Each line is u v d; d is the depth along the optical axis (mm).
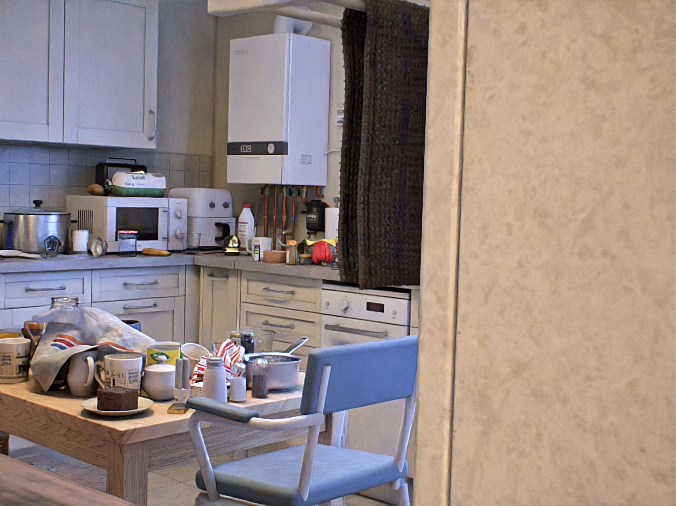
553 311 311
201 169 5202
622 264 295
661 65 285
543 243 313
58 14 4170
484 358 330
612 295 297
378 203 740
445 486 343
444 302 341
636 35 290
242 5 696
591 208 301
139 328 2533
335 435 2205
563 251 308
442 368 342
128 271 4207
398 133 750
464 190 334
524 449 320
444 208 340
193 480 4034
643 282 290
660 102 285
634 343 293
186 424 1972
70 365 2146
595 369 302
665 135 285
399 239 761
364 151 727
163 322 4374
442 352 342
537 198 314
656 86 286
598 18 298
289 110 4479
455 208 337
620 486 297
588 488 304
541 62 312
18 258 3959
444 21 338
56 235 4189
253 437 2168
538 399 316
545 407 314
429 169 344
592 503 304
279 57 4469
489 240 327
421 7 776
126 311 4213
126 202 4350
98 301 4104
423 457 349
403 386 1952
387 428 3696
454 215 337
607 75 297
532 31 314
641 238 290
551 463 313
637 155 291
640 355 292
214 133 5254
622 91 293
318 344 3951
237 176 4685
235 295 4290
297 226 4839
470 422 334
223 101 5197
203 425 2005
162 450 1981
